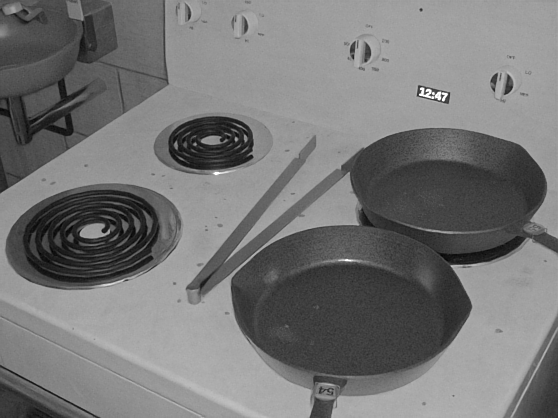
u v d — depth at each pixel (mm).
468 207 1119
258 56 1350
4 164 2209
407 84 1227
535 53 1110
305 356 905
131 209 1170
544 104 1129
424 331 930
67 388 1071
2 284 1050
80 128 1957
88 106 1900
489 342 937
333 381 817
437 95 1207
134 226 1138
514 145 1163
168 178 1235
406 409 863
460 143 1203
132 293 1027
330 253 1030
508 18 1111
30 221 1138
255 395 886
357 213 1140
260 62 1352
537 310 977
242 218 1147
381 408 865
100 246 1088
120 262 1058
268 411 868
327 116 1327
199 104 1419
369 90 1264
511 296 998
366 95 1270
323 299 980
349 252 1029
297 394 885
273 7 1300
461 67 1172
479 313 976
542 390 1058
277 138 1318
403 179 1179
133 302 1013
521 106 1147
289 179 1199
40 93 1972
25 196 1210
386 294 983
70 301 1019
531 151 1163
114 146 1316
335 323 946
